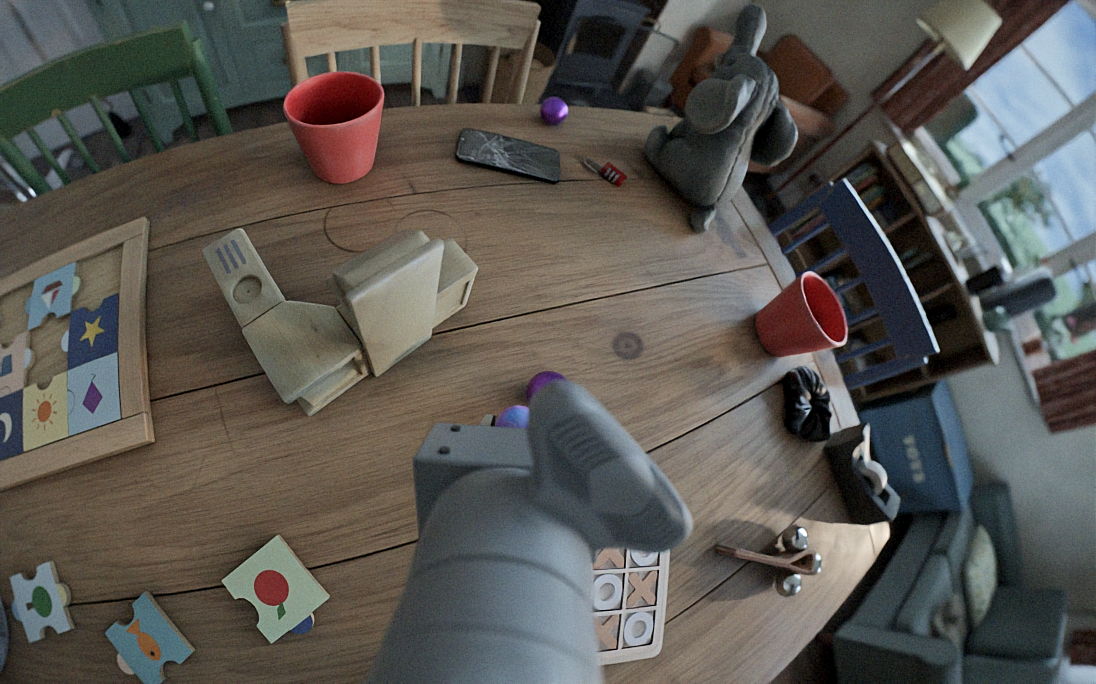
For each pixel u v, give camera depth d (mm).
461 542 109
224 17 874
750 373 412
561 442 122
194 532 240
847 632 842
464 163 432
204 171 361
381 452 300
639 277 423
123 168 341
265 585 235
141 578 213
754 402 397
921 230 1166
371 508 282
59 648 161
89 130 1129
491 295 373
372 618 249
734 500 345
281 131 403
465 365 342
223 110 415
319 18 353
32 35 633
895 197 1255
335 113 368
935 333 1190
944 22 560
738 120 373
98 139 1152
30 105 253
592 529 128
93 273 285
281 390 232
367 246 365
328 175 368
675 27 1490
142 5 689
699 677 267
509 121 484
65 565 193
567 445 122
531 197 434
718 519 334
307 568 254
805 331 358
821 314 396
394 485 292
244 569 235
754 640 289
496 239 399
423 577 101
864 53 1127
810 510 361
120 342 266
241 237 264
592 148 499
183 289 309
